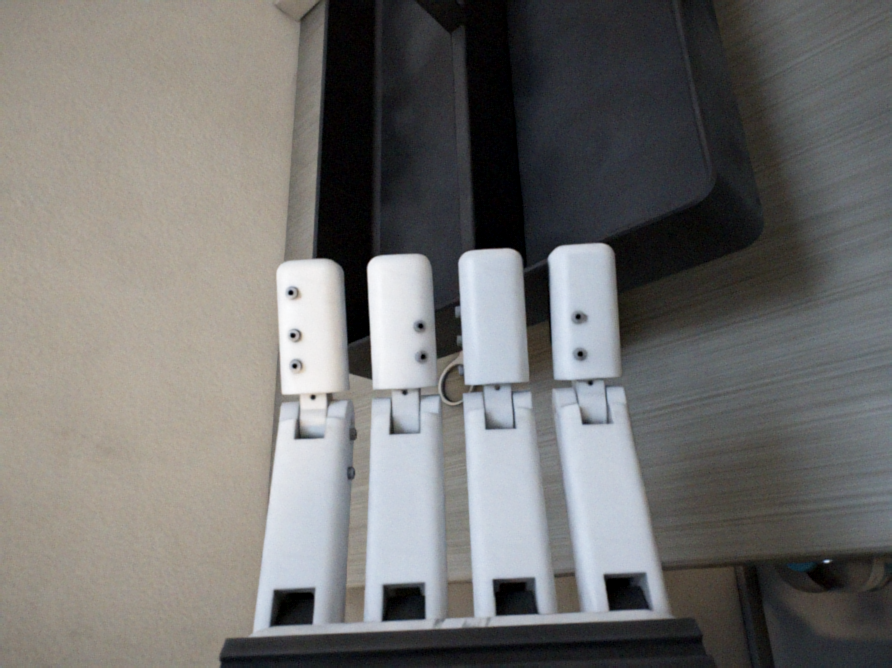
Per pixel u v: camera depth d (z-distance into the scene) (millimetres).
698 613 902
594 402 142
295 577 123
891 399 227
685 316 288
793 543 237
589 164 261
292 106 608
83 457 398
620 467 132
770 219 272
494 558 123
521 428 138
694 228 195
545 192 274
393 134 363
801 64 280
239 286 512
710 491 262
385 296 143
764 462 250
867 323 238
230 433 472
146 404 435
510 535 126
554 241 264
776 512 243
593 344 141
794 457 244
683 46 199
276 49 614
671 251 208
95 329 424
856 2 270
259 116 576
